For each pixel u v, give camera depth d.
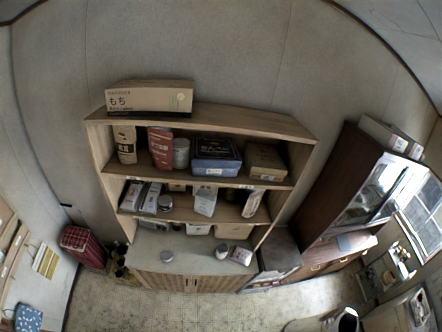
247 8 0.477
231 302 1.384
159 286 1.213
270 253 1.040
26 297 0.444
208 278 1.007
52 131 0.742
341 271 1.618
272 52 0.593
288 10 0.465
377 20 0.307
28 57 0.427
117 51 0.554
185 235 1.134
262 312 1.288
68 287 1.024
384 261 1.218
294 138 0.550
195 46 0.579
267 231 0.913
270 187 0.691
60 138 0.779
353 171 0.713
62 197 1.112
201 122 0.523
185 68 0.635
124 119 0.489
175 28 0.526
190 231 1.108
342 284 1.452
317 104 0.732
